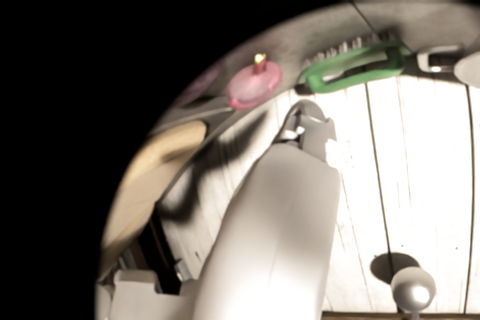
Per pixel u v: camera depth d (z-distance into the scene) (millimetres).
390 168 330
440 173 328
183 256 486
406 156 311
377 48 87
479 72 104
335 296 565
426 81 194
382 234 429
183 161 111
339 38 60
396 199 374
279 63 71
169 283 3279
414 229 416
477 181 328
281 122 240
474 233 404
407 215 396
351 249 460
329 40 59
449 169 320
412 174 335
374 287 531
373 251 460
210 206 359
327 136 68
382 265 484
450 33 62
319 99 216
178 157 84
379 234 430
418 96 220
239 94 65
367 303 572
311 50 70
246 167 305
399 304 431
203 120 88
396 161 319
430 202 372
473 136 268
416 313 488
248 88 65
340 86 144
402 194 366
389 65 115
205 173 279
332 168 59
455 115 242
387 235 452
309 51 71
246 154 280
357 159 318
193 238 431
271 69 62
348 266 494
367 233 430
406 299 420
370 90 212
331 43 68
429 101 226
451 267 469
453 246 432
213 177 296
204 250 470
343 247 458
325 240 51
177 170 119
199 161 242
